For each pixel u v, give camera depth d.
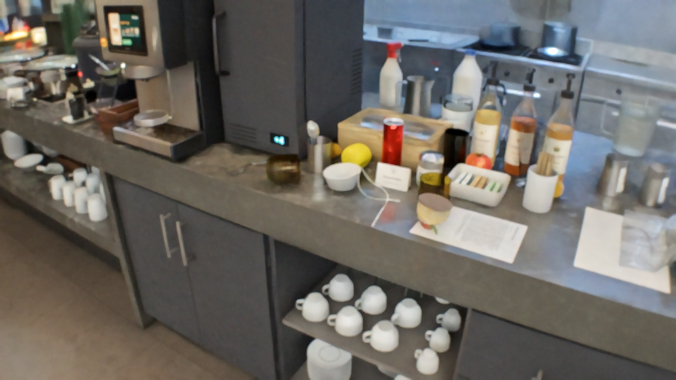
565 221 1.102
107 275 2.343
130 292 1.919
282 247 1.394
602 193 1.230
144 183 1.524
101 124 1.625
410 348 1.374
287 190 1.245
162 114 1.502
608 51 3.355
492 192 1.146
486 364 1.084
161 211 1.571
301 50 1.275
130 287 1.899
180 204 1.493
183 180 1.398
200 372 1.799
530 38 3.605
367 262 1.130
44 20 2.617
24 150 2.529
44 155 2.625
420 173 1.251
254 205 1.267
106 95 1.919
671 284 0.864
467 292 1.009
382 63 3.615
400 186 1.248
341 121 1.562
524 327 0.991
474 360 1.098
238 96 1.423
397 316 1.449
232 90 1.427
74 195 2.007
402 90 3.675
